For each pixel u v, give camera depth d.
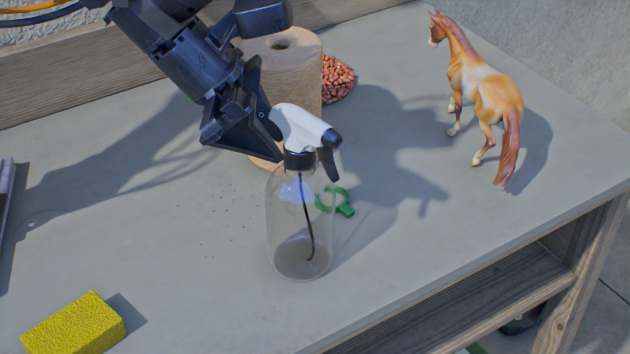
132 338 0.710
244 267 0.783
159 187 0.883
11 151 0.937
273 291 0.757
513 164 0.823
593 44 1.722
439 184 0.886
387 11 1.226
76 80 0.990
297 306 0.742
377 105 1.014
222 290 0.758
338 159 0.923
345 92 1.026
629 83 1.930
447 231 0.824
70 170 0.908
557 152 0.933
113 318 0.696
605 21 1.694
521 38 1.553
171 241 0.813
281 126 0.676
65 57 0.962
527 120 0.987
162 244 0.809
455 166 0.912
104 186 0.884
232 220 0.839
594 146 0.943
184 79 0.627
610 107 1.948
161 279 0.769
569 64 1.714
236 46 1.106
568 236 1.062
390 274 0.775
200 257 0.794
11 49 0.923
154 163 0.918
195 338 0.711
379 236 0.818
